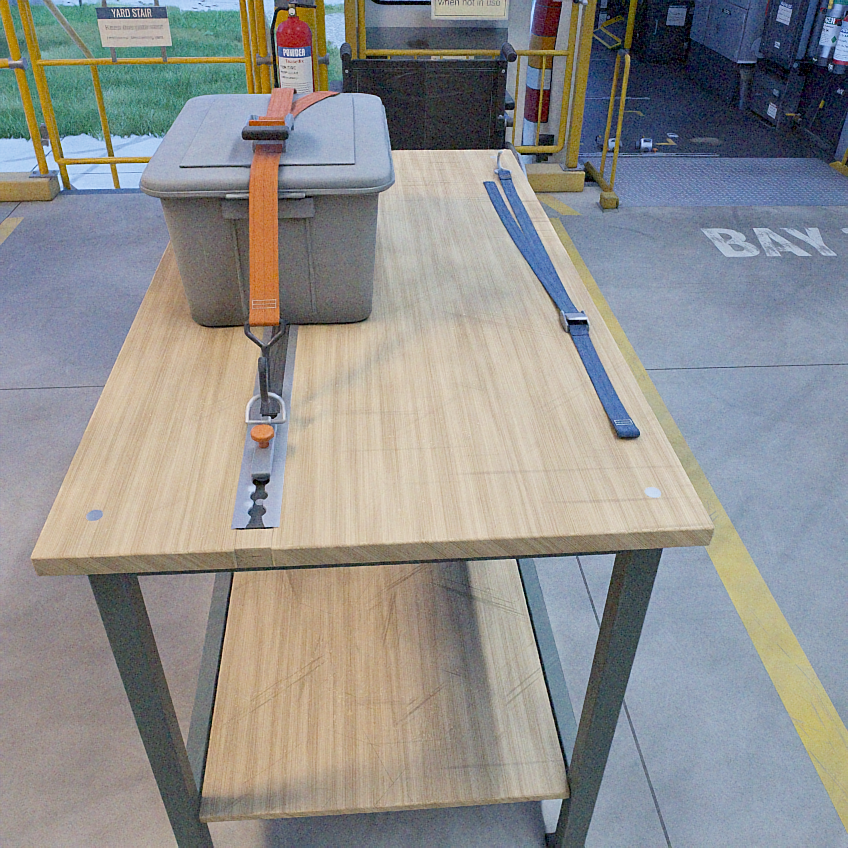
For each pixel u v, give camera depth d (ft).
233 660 4.649
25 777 4.753
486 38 12.183
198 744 4.206
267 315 3.224
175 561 2.668
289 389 3.436
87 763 4.839
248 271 3.684
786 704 5.256
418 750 4.203
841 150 14.599
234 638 4.779
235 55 30.059
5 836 4.459
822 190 13.380
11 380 8.280
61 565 2.639
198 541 2.687
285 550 2.679
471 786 4.044
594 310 4.074
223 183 3.362
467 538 2.722
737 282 10.442
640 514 2.831
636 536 2.774
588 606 5.931
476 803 4.008
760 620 5.838
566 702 4.455
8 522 6.551
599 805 4.683
